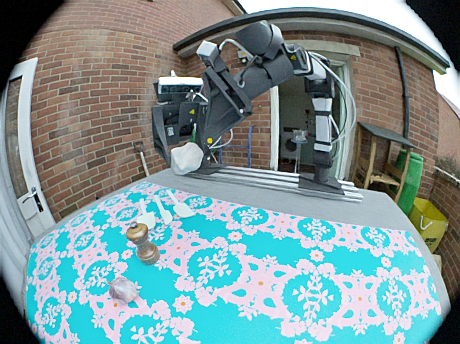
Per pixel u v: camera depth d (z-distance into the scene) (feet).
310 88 1.204
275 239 1.046
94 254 0.749
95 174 2.996
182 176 2.598
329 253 0.824
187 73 5.237
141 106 3.992
